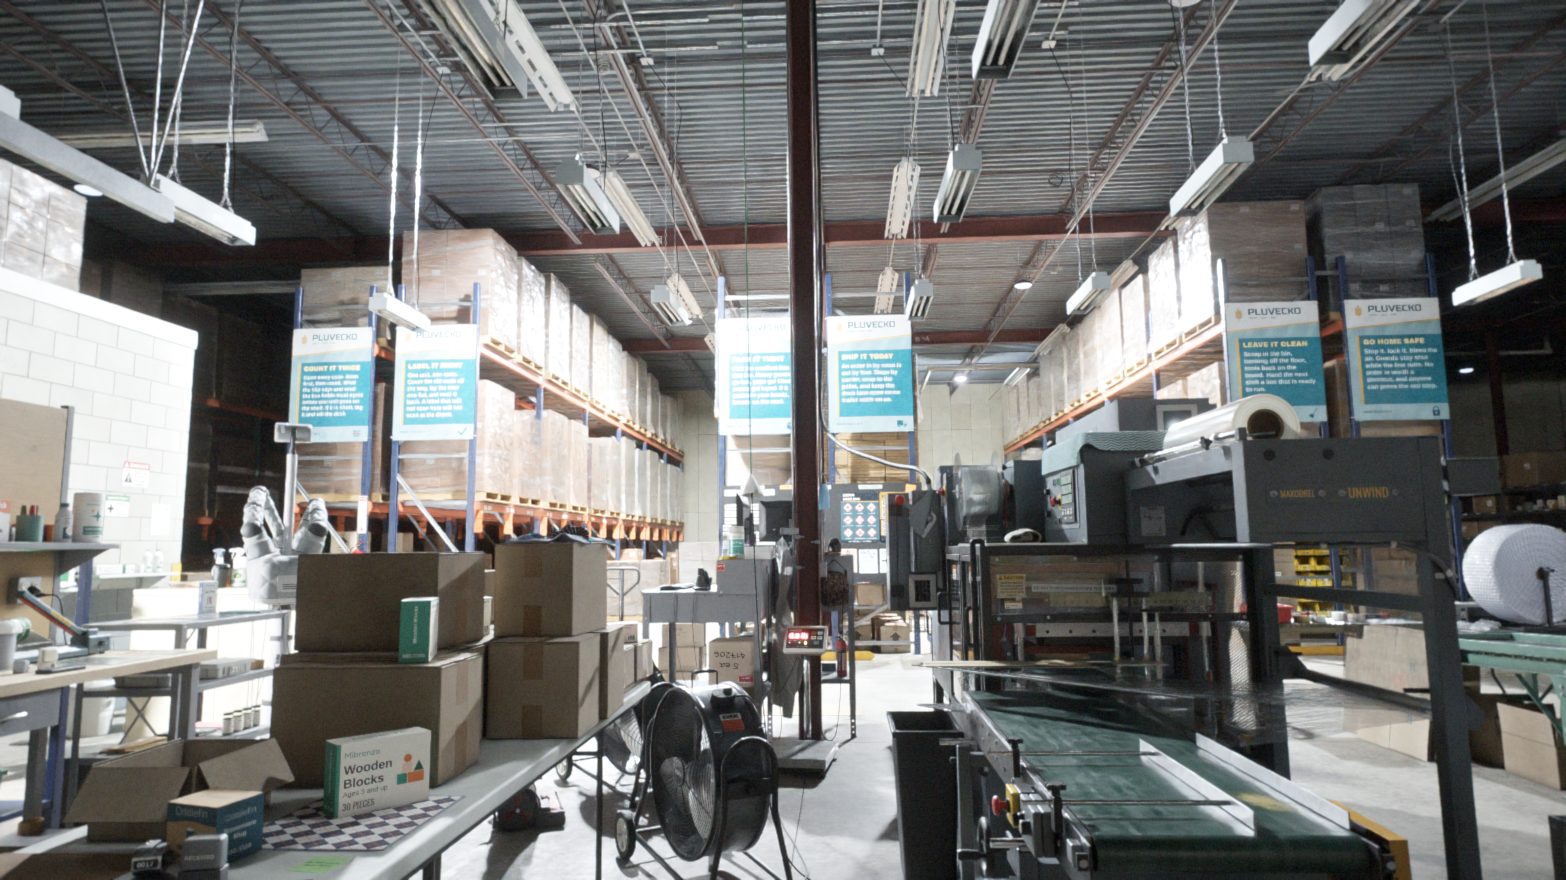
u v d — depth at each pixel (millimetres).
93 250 14692
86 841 1773
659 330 19836
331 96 10056
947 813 3400
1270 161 12159
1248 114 10837
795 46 6656
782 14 7860
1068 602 3124
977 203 13436
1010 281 17434
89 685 6786
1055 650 4244
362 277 11994
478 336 11627
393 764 1984
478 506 11511
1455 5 8677
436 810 1946
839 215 13849
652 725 3950
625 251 14253
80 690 3913
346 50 9137
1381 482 2189
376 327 11902
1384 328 10901
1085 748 2198
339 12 8494
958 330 21387
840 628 13640
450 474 11614
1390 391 10807
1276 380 10894
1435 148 11757
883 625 11289
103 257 14668
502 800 2156
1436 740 2150
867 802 4621
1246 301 11254
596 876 3271
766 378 11378
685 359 23943
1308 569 12124
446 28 3557
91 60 9242
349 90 9926
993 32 3741
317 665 2206
